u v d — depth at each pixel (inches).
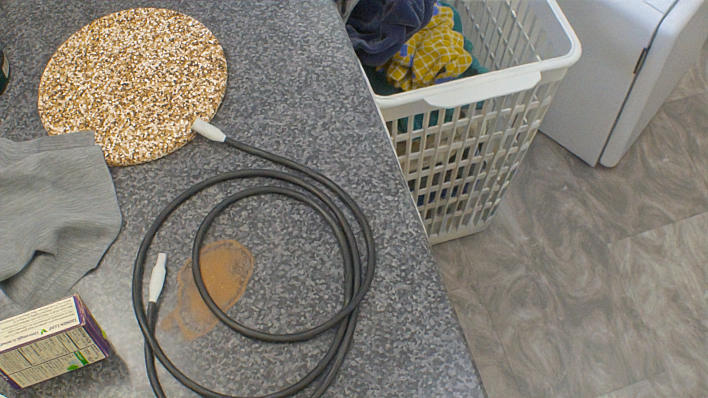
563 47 49.23
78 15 32.42
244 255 26.95
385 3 48.72
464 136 52.05
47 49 31.49
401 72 53.36
